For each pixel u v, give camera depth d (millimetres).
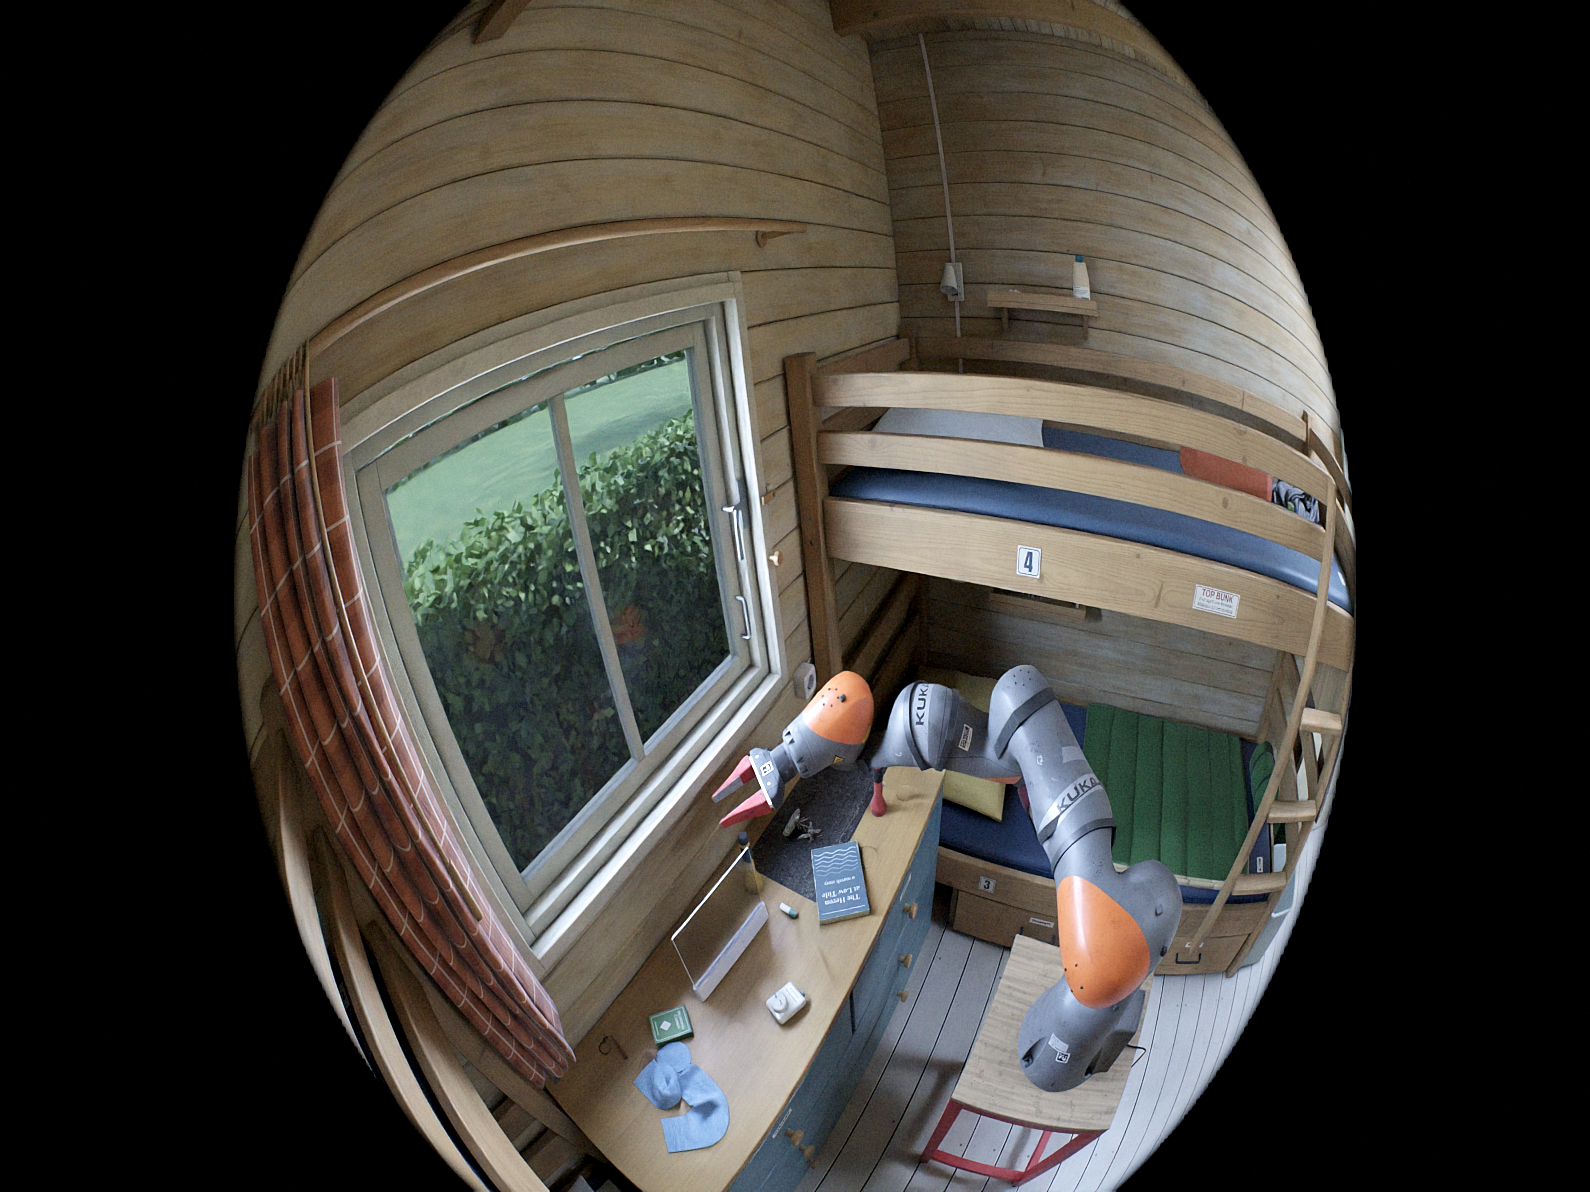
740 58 930
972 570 1202
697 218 779
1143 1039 1031
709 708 1245
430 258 477
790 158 1181
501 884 710
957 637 2348
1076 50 988
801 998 923
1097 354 1495
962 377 1046
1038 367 1702
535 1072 562
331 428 326
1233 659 1493
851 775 1471
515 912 734
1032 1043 686
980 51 1249
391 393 449
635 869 1011
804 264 1311
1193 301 1182
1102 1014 559
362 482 476
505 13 325
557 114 589
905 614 2337
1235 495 722
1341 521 552
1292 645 668
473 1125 236
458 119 419
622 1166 601
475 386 608
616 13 592
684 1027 886
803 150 1226
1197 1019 909
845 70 1368
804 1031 882
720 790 1050
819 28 1189
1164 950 452
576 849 905
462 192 488
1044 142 1306
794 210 1234
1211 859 1110
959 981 1567
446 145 423
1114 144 1122
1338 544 628
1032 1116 589
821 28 1194
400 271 435
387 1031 195
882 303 1799
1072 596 1066
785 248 1225
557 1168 657
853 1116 1221
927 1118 1157
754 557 1285
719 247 1016
